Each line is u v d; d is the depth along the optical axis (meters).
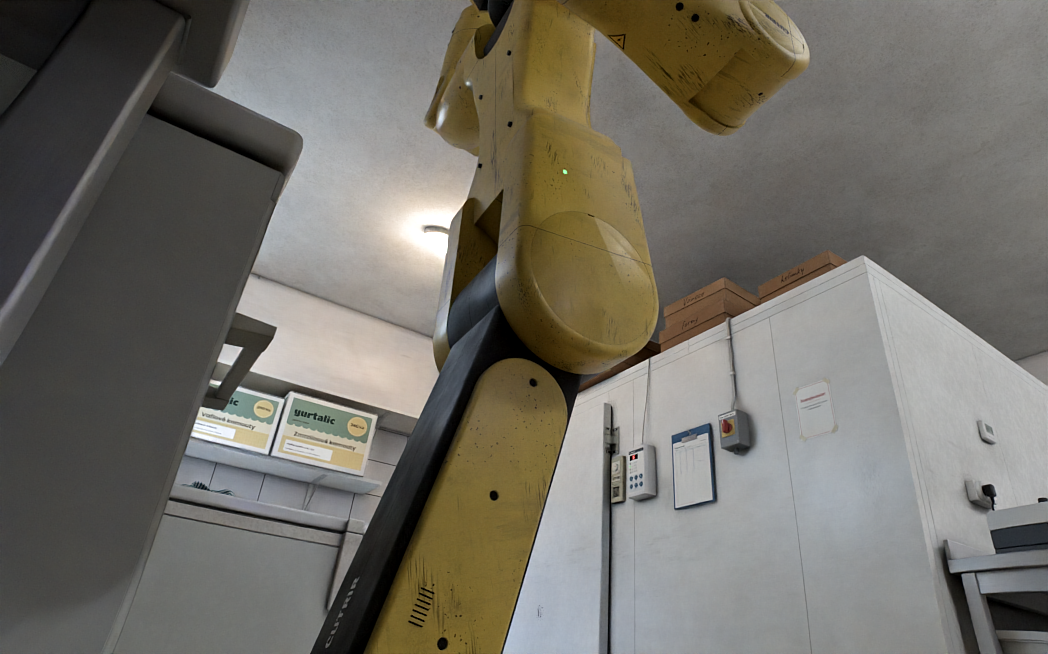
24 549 0.305
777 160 2.711
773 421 2.466
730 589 2.368
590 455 3.271
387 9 2.213
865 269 2.358
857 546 2.024
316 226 3.322
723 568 2.426
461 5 2.184
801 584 2.139
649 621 2.643
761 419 2.517
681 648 2.460
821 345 2.404
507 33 0.735
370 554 0.451
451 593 0.406
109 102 0.317
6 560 0.301
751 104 0.532
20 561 0.303
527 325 0.517
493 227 0.696
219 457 3.173
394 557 0.408
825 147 2.630
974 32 2.126
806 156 2.681
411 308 3.994
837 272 2.459
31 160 0.286
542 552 3.334
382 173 2.938
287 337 3.736
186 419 0.369
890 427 2.070
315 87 2.531
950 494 2.068
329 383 3.777
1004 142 2.527
